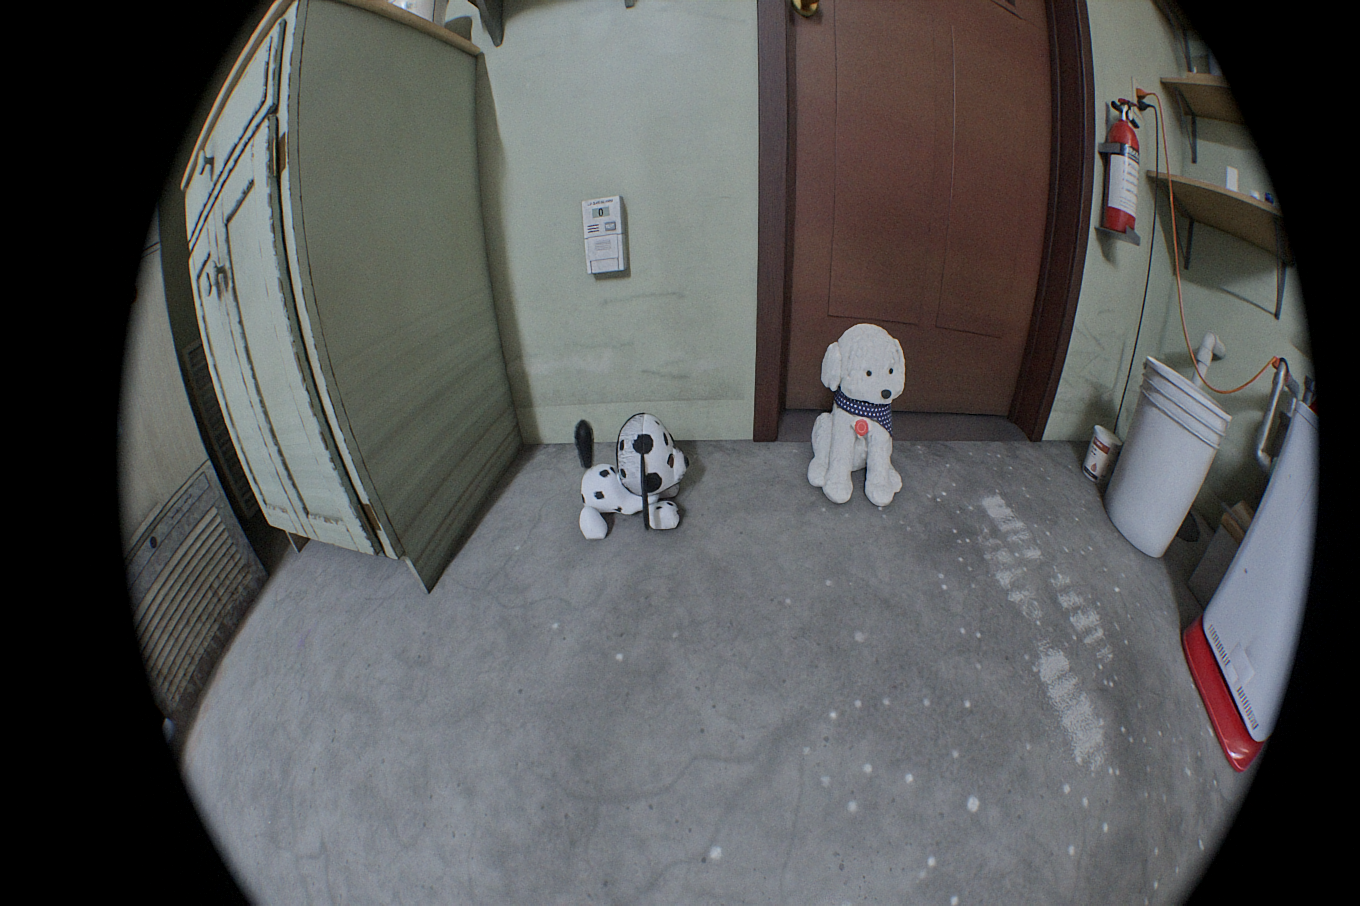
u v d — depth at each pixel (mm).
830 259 761
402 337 412
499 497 683
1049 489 659
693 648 440
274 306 190
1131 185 364
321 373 260
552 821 257
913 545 566
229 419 249
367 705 291
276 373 238
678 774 313
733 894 215
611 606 489
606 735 343
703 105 522
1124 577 408
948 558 534
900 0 431
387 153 293
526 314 703
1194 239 352
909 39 480
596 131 536
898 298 793
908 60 509
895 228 713
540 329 721
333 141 189
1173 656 236
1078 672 312
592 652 429
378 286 344
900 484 672
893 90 553
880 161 641
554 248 641
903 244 729
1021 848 178
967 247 714
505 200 582
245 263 154
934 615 451
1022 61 432
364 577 467
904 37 480
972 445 827
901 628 442
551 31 418
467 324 586
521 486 714
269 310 197
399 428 419
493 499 677
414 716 307
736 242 650
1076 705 277
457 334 558
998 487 679
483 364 655
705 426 839
